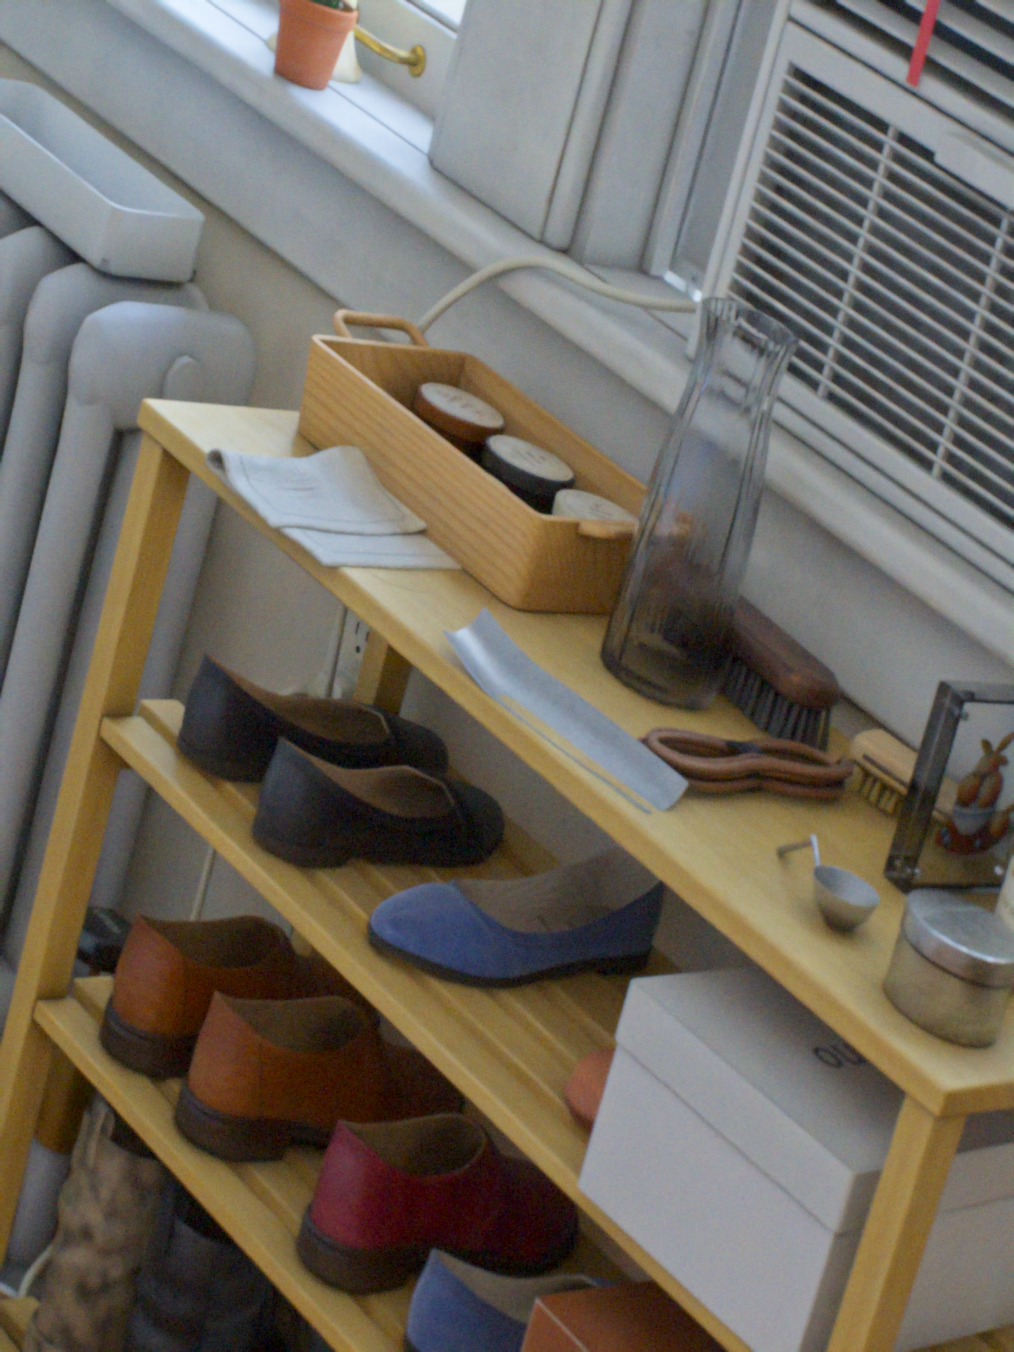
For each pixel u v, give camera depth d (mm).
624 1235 2144
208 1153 2475
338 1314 2348
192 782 2489
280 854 2425
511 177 2673
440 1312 2306
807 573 2453
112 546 2818
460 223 2641
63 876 2562
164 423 2483
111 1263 2571
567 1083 2248
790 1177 2042
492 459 2525
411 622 2303
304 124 2773
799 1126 2039
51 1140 2855
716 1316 2087
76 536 2779
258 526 2405
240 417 2543
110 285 2810
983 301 2316
